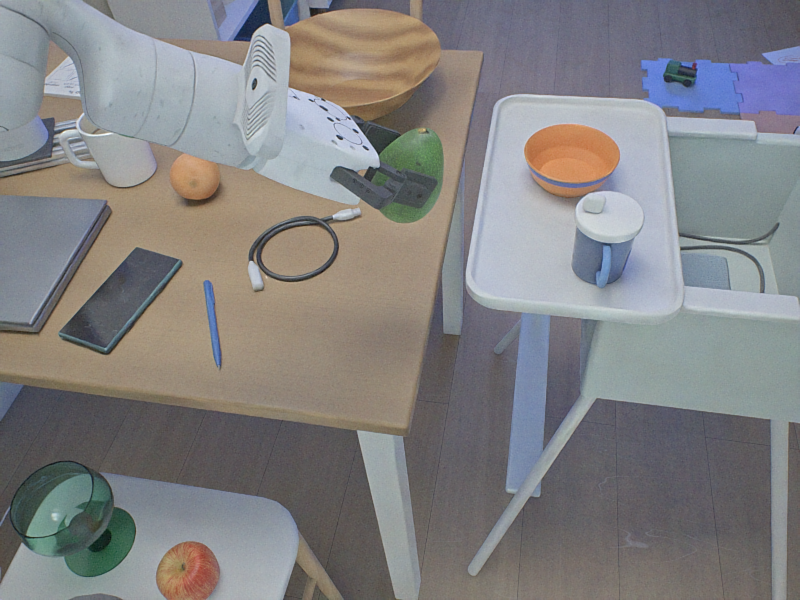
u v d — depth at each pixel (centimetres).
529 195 89.6
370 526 138.6
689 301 75.8
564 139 92.5
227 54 120.5
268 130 44.6
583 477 142.5
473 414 154.0
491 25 266.6
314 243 87.9
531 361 132.5
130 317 80.2
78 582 90.1
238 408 73.3
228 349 77.5
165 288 84.4
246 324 79.8
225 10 203.7
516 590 128.7
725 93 225.8
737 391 86.6
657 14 263.7
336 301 81.2
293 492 144.5
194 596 83.8
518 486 116.0
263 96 44.8
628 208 73.9
